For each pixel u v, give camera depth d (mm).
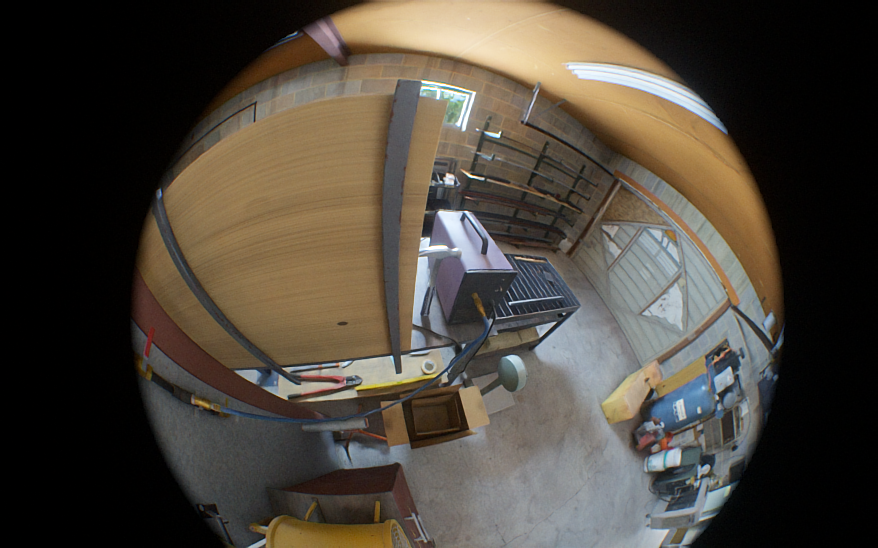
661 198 1387
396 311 438
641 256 2121
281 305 308
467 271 546
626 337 2593
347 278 332
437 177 1891
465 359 998
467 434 999
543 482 1122
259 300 266
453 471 1111
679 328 1568
